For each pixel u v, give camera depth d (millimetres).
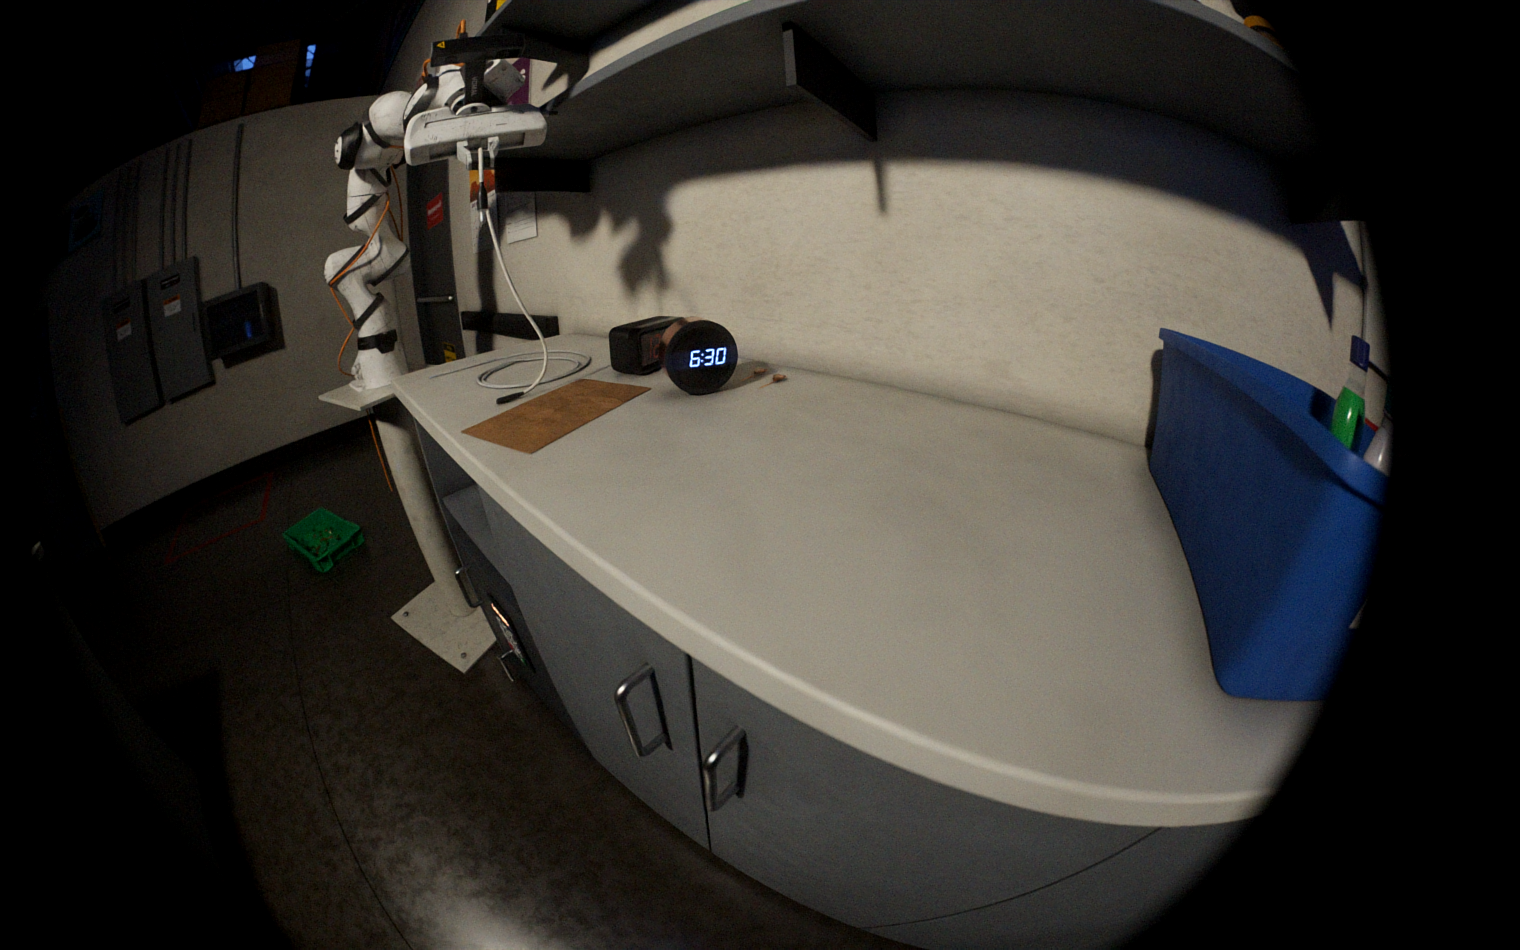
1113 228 320
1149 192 265
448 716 859
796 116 552
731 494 340
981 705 140
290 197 1853
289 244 1976
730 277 735
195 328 1388
